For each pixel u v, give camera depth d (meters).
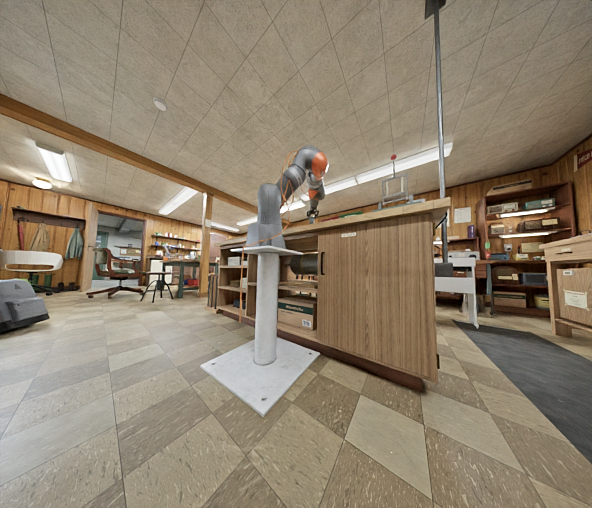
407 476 0.415
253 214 4.556
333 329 0.895
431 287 0.646
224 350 1.036
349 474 0.417
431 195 3.051
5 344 1.056
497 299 2.272
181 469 0.420
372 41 1.086
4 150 2.199
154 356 0.950
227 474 0.412
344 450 0.472
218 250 6.356
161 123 1.738
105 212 3.957
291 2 0.935
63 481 0.392
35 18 1.016
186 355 0.968
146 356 0.948
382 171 2.383
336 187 2.866
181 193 3.238
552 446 0.495
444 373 0.845
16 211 3.047
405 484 0.399
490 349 1.117
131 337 1.199
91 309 1.951
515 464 0.446
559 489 0.396
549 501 0.374
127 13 0.988
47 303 2.210
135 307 2.090
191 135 1.887
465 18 0.980
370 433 0.523
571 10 0.943
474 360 0.978
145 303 2.333
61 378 0.749
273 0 0.929
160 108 1.539
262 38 1.083
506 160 2.193
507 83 1.309
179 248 5.239
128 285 4.544
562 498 0.380
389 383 0.760
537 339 1.308
